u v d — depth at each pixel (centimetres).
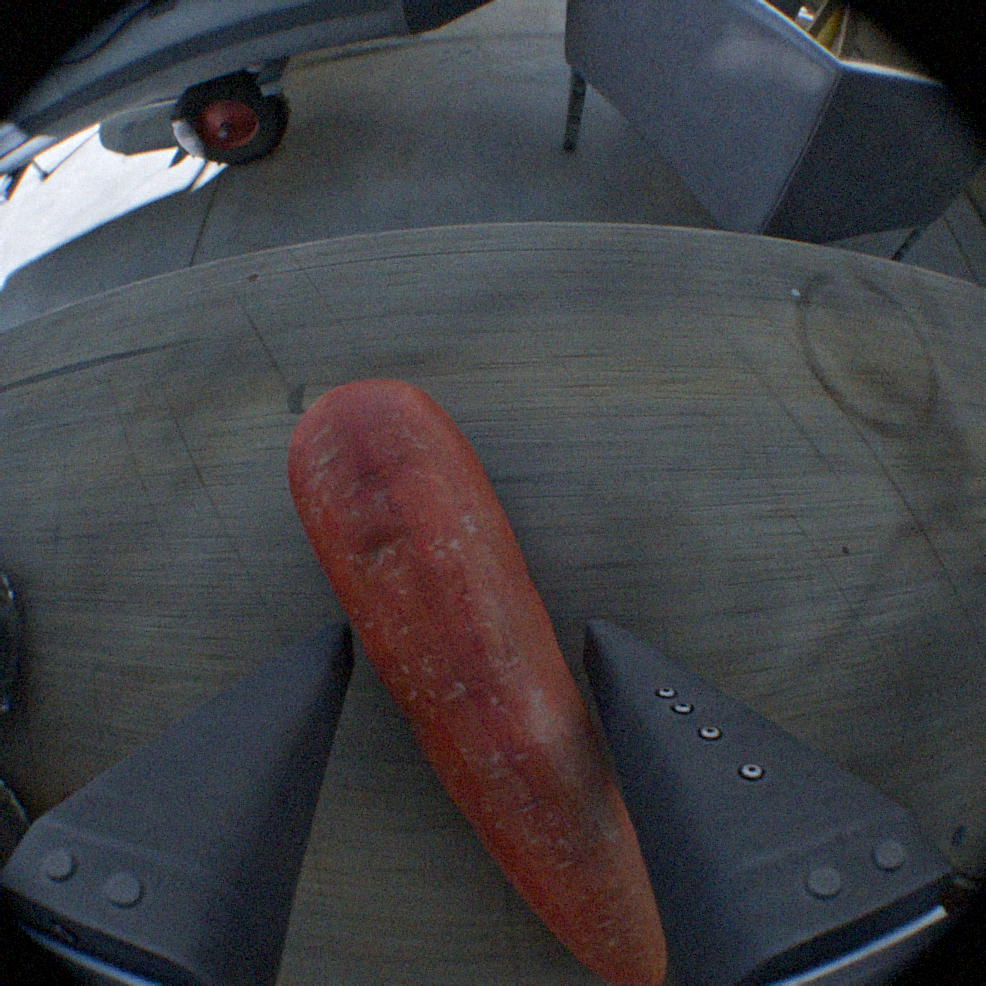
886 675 12.3
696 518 13.6
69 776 12.2
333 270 15.7
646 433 14.1
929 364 14.6
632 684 8.7
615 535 13.5
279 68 85.9
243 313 15.5
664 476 13.9
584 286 15.3
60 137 79.5
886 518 13.4
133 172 134.3
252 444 14.4
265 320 15.4
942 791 11.2
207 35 65.5
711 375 14.5
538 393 14.5
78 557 13.8
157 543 13.8
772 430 14.1
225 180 128.1
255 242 120.6
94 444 14.7
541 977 10.7
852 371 14.5
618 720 8.7
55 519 14.1
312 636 10.5
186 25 61.8
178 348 15.3
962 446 13.8
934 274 15.6
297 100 136.9
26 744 12.4
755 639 12.8
